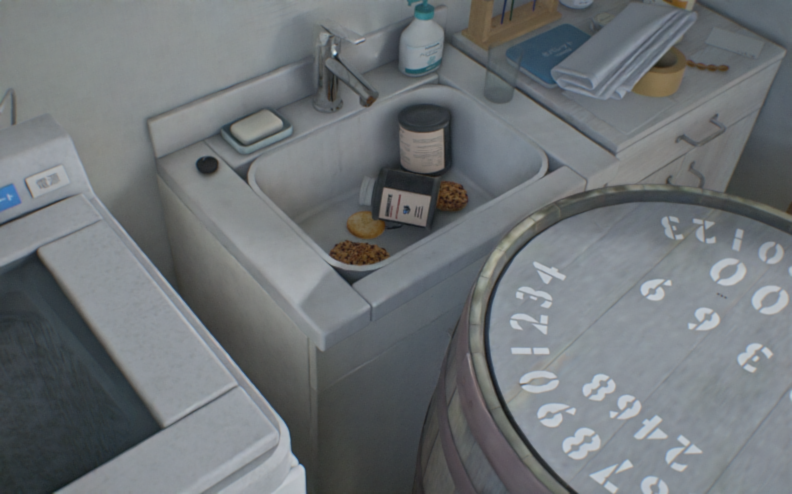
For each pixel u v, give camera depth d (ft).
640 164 4.931
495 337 3.221
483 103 4.800
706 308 3.380
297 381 4.083
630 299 3.394
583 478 2.822
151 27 3.903
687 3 5.114
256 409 2.756
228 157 4.351
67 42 3.676
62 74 3.750
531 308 3.333
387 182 4.515
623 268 3.513
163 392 2.781
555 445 2.905
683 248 3.614
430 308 4.206
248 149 4.346
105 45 3.804
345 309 3.685
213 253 4.246
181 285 4.975
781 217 3.736
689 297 3.418
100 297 3.047
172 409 2.737
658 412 3.022
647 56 4.661
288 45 4.511
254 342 4.349
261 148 4.415
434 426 3.559
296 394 4.180
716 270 3.532
